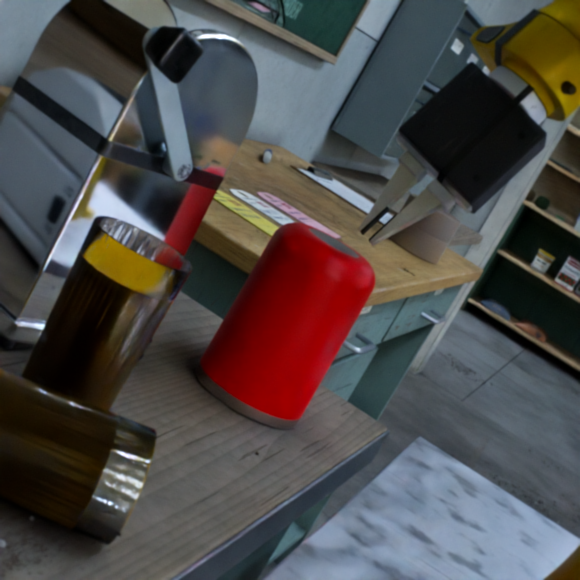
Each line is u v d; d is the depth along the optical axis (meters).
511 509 1.118
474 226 5.517
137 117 0.815
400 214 1.019
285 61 2.597
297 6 2.410
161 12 0.910
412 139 1.015
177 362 1.012
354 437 1.083
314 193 2.378
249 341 0.969
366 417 1.165
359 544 0.836
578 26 0.988
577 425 6.636
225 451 0.880
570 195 8.412
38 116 0.842
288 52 2.582
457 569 0.892
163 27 0.752
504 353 7.563
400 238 2.319
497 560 0.960
